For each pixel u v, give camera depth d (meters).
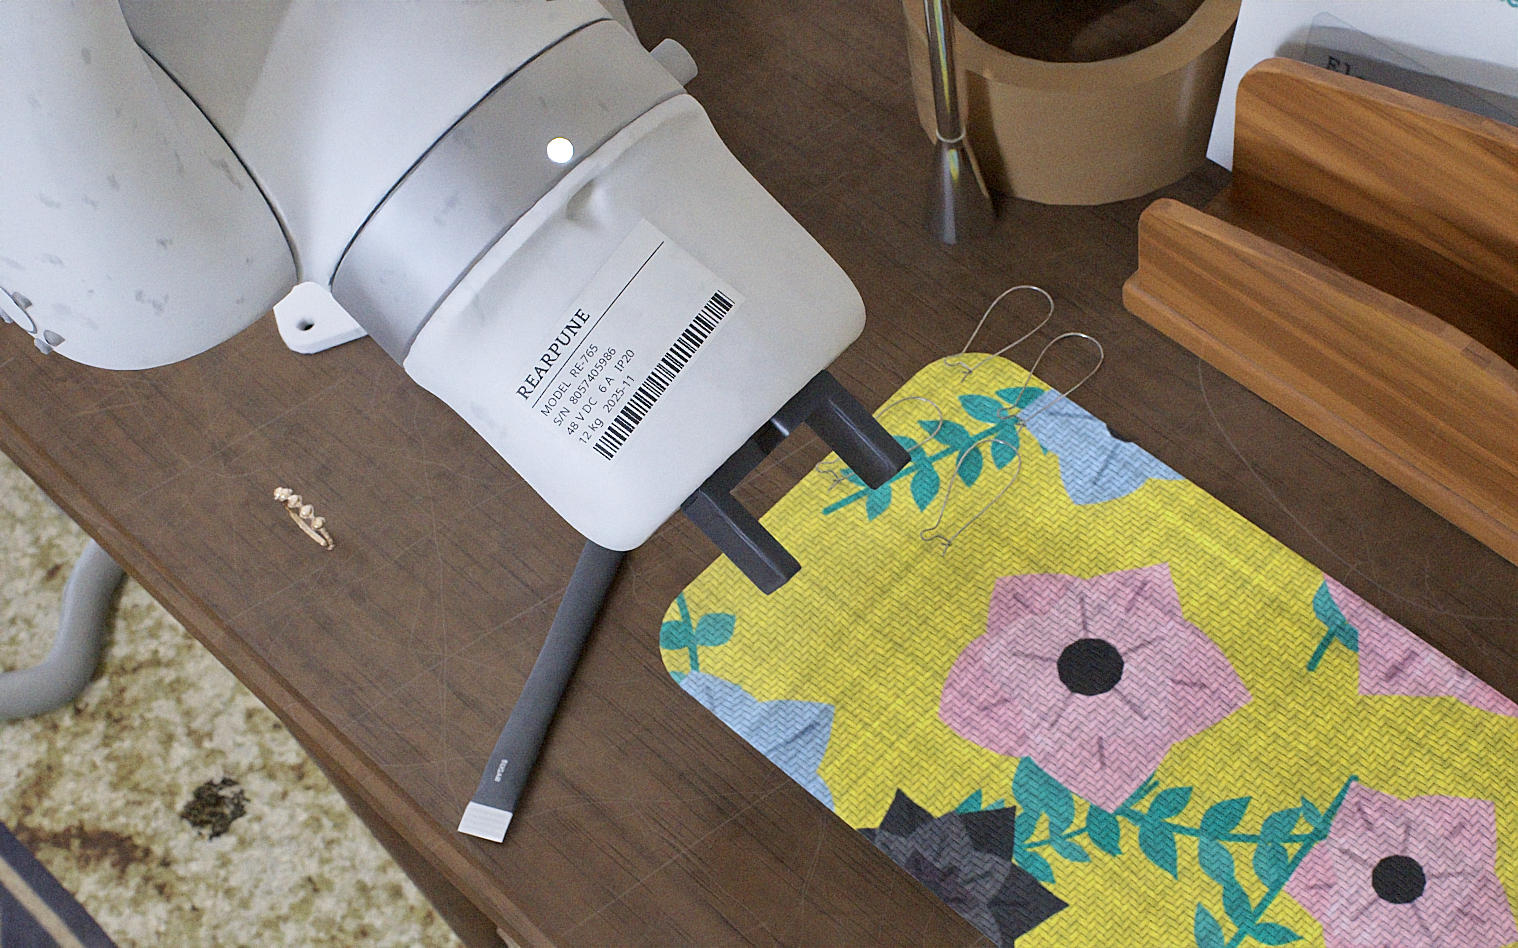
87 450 0.649
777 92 0.686
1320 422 0.592
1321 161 0.584
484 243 0.402
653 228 0.417
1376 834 0.539
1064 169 0.637
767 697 0.579
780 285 0.425
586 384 0.415
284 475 0.635
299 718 0.599
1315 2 0.580
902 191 0.660
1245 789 0.550
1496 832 0.535
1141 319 0.626
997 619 0.582
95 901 1.449
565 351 0.414
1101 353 0.621
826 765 0.567
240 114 0.394
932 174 0.634
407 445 0.635
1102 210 0.648
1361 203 0.584
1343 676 0.562
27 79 0.345
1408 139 0.551
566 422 0.417
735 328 0.418
